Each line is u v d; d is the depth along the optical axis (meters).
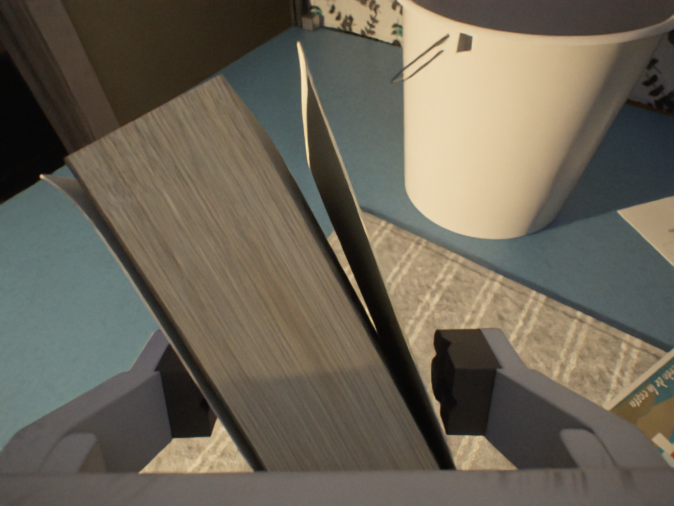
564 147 0.446
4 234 0.614
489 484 0.055
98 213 0.083
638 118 0.716
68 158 0.078
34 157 1.609
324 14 0.986
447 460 0.095
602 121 0.438
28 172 1.936
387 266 0.538
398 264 0.539
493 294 0.504
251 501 0.053
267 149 0.089
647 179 0.621
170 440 0.095
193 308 0.080
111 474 0.057
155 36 1.154
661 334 0.465
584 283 0.512
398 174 0.655
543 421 0.081
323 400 0.081
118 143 0.078
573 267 0.528
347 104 0.787
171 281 0.079
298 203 0.094
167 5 1.145
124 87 1.144
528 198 0.502
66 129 1.230
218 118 0.078
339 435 0.082
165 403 0.091
